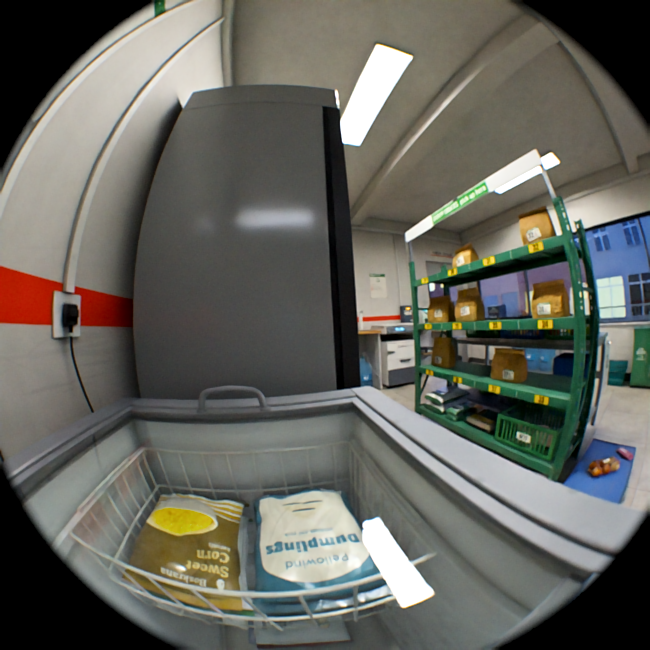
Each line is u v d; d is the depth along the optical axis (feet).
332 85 3.783
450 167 7.285
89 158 0.580
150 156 1.397
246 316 1.665
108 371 1.123
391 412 1.051
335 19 1.609
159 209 1.462
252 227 1.695
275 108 1.759
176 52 0.720
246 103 1.669
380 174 7.835
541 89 1.942
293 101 1.815
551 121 2.935
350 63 3.020
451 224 13.118
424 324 6.206
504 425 3.514
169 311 1.494
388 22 1.606
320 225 1.846
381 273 12.593
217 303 1.607
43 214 0.346
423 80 3.345
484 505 0.346
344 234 1.899
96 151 0.619
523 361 3.598
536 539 0.166
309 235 1.818
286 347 1.738
